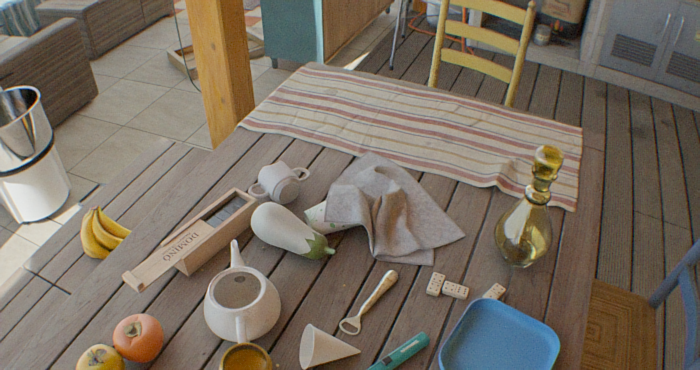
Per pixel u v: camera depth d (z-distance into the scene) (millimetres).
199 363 809
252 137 1245
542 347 788
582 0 2926
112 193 1599
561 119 2596
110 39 3426
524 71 2993
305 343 816
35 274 1380
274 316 815
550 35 3183
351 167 1138
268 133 1255
